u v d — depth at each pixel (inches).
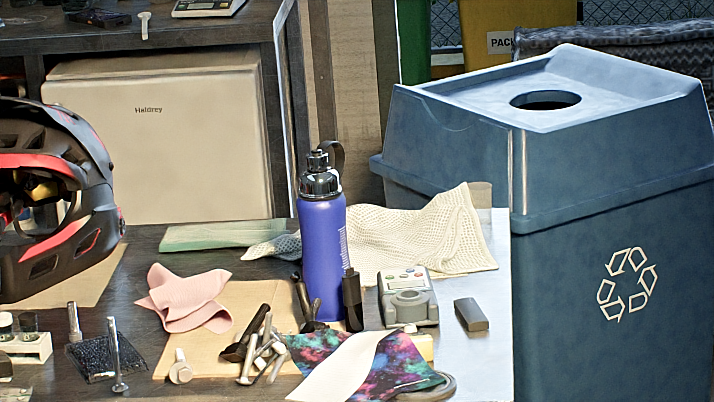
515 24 218.46
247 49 158.94
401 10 218.83
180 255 110.02
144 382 92.41
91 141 109.01
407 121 134.08
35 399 91.38
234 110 152.50
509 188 123.88
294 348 93.42
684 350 135.64
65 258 106.65
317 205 95.42
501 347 93.27
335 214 95.80
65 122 106.56
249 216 155.66
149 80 152.30
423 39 220.50
